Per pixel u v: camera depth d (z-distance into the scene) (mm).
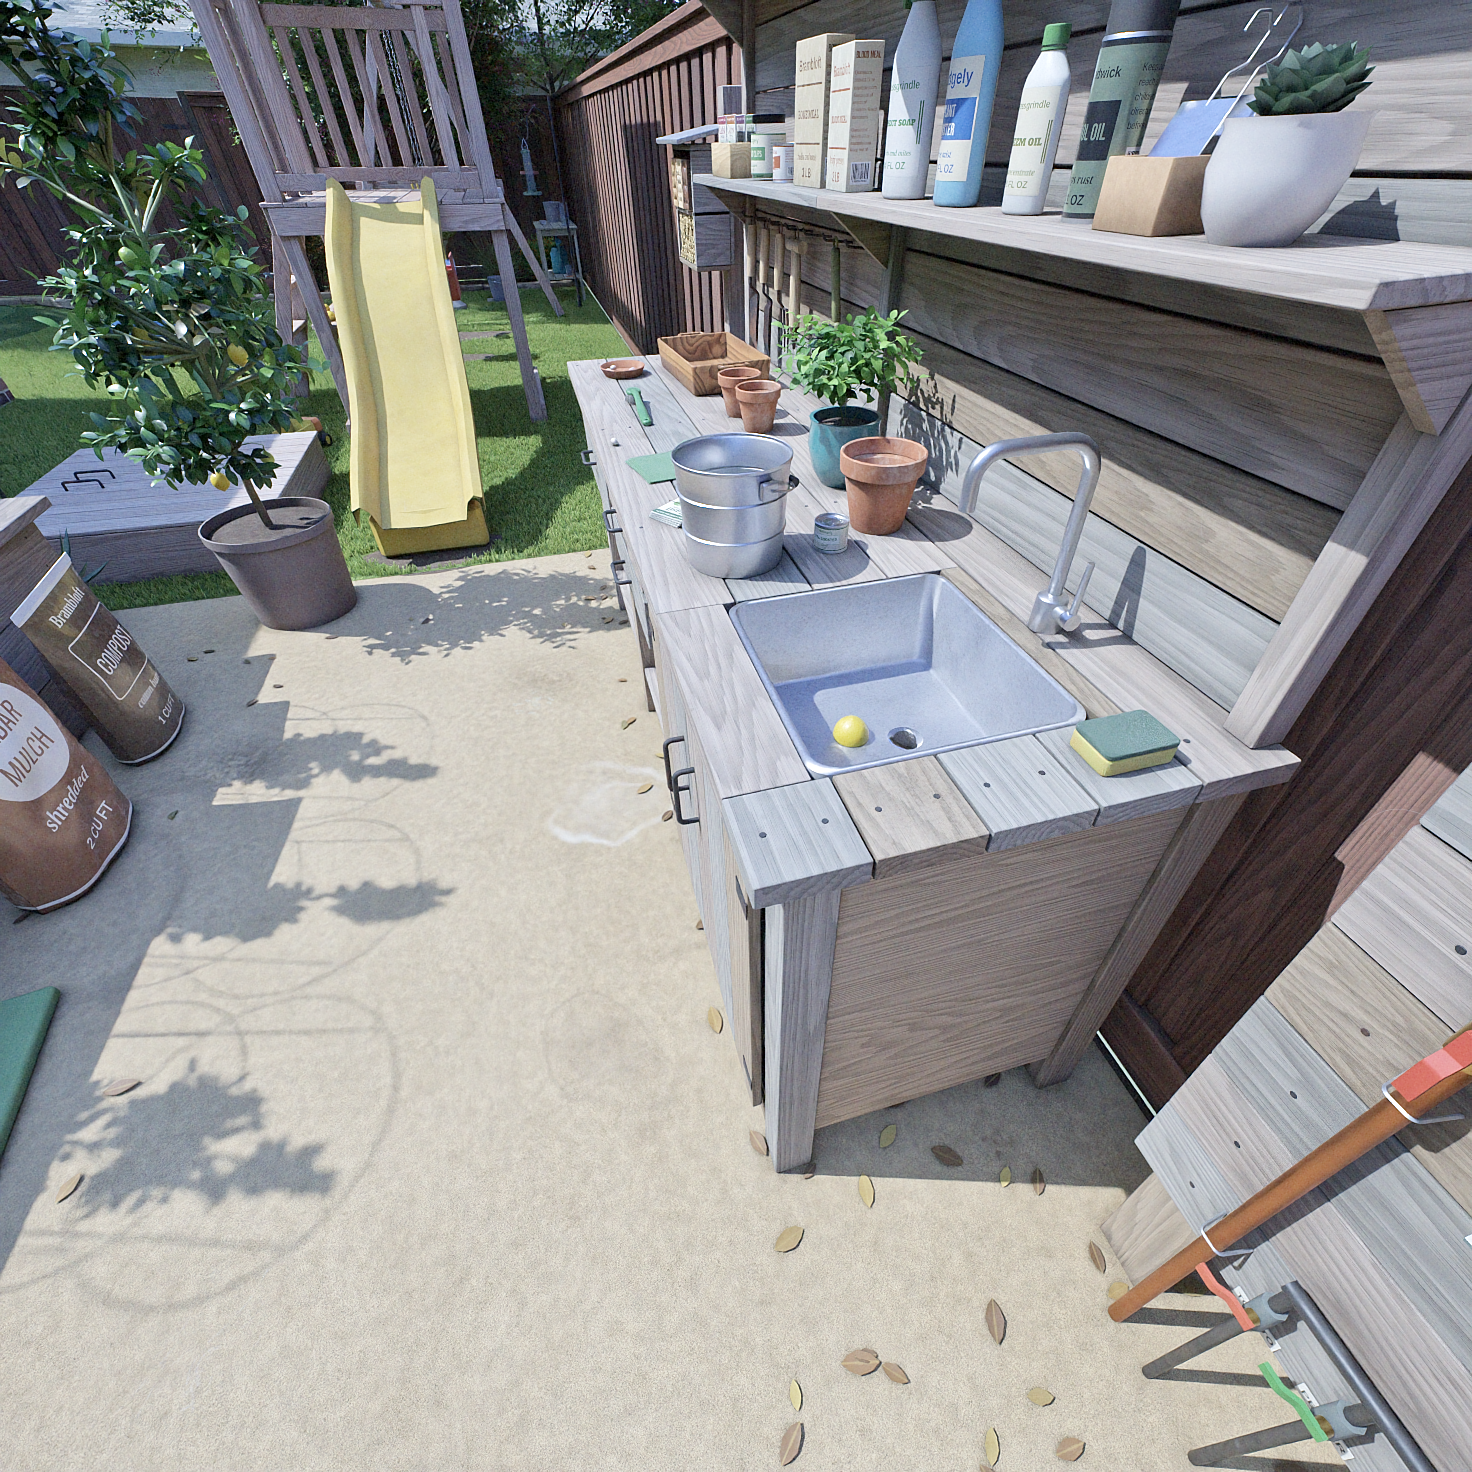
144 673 2208
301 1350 1127
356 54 4375
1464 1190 626
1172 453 881
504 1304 1161
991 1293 1161
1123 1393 1072
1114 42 732
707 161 2260
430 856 1885
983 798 770
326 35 4299
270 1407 1080
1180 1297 1156
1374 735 875
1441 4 579
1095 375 978
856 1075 1137
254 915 1753
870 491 1222
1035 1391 1070
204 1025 1538
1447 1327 666
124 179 2191
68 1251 1237
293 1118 1387
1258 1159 835
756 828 742
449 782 2104
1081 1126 1349
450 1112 1387
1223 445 814
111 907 1782
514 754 2195
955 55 961
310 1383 1098
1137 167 706
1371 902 650
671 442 1706
